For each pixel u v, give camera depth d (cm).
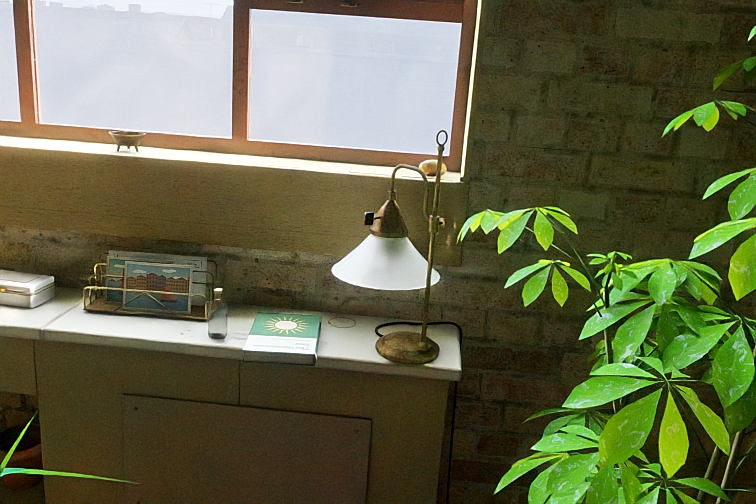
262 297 163.8
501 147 149.9
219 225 158.9
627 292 107.5
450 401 166.9
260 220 157.7
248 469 150.8
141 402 148.6
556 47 143.5
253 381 145.9
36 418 177.6
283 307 164.1
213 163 155.2
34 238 164.7
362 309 162.4
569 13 141.6
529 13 142.2
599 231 152.8
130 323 148.3
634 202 150.6
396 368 138.6
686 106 144.8
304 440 147.8
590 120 147.1
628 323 103.9
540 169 150.2
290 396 146.1
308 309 163.7
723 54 141.4
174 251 162.8
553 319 159.3
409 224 155.1
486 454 169.6
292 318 150.2
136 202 159.0
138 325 147.6
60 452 154.5
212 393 147.4
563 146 148.7
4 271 159.2
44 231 163.9
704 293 117.6
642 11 140.4
